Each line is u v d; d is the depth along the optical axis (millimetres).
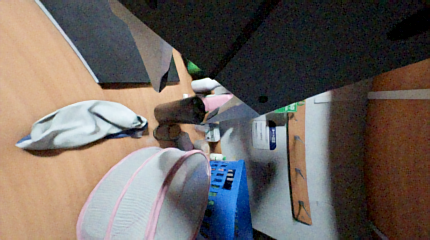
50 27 187
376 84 394
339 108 440
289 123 495
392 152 375
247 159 624
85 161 199
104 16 229
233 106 109
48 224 181
